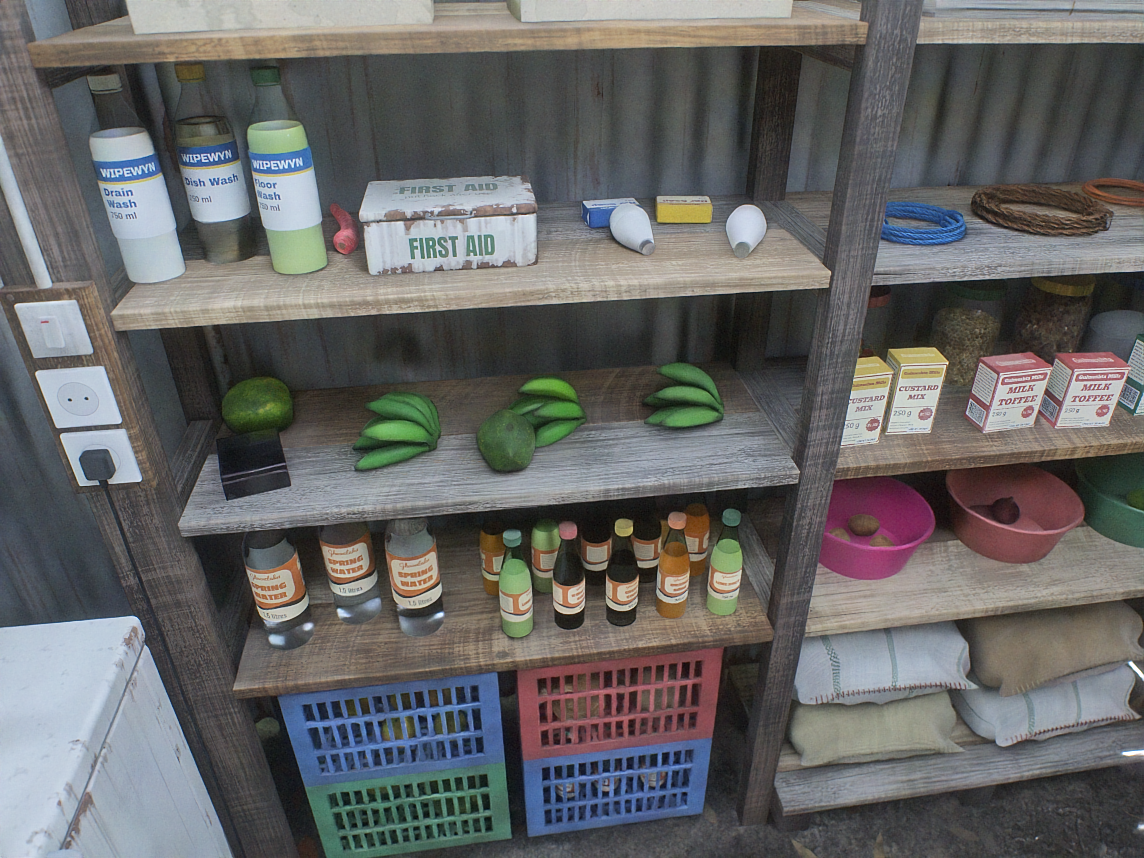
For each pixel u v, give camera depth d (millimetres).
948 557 1705
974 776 1862
